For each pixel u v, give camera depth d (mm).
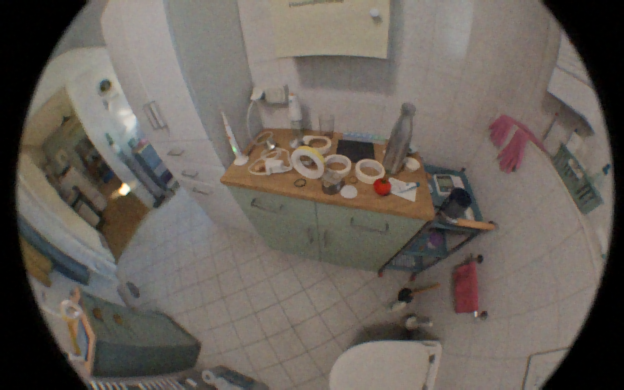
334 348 784
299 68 576
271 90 634
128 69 280
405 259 1023
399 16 313
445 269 708
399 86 527
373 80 544
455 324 444
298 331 873
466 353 282
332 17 303
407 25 329
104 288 639
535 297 131
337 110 694
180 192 1782
